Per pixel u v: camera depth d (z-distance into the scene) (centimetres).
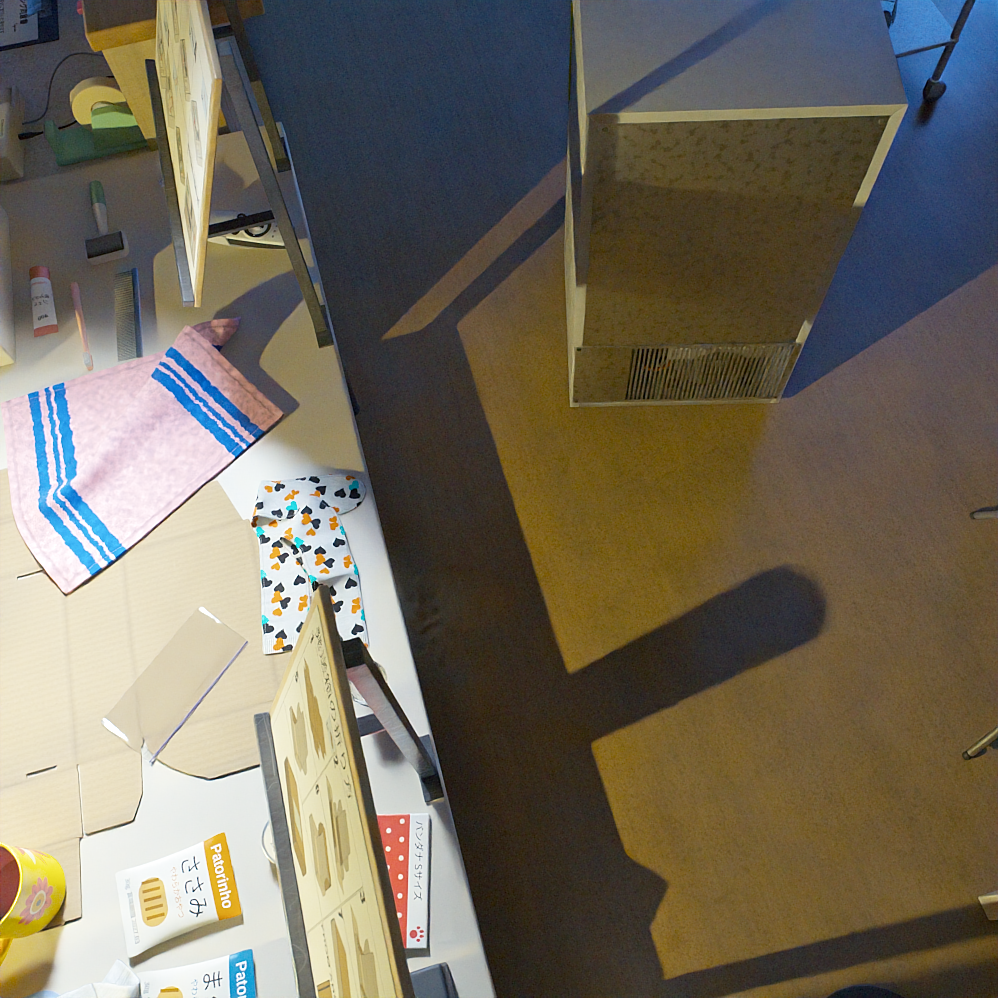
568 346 215.2
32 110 156.6
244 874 98.1
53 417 124.0
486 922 167.6
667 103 138.4
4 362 127.9
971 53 261.4
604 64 142.6
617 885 169.5
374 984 57.0
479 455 210.2
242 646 108.9
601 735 181.6
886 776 176.2
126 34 130.0
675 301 178.2
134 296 132.5
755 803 174.9
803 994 160.7
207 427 122.3
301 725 71.4
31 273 132.3
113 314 131.8
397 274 234.2
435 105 260.3
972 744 178.2
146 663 108.5
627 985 162.3
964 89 255.3
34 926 93.7
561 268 233.1
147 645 109.5
